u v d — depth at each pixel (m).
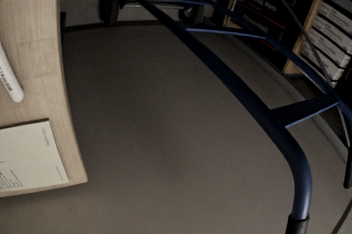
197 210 0.355
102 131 0.439
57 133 0.218
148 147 0.437
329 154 0.547
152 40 0.821
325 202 0.403
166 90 0.590
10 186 0.227
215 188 0.396
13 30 0.111
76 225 0.281
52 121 0.202
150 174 0.392
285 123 0.249
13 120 0.170
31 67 0.146
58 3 0.128
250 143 0.508
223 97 0.625
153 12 0.471
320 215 0.372
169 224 0.325
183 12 1.002
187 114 0.536
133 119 0.485
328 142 0.593
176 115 0.525
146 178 0.383
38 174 0.243
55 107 0.192
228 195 0.389
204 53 0.329
